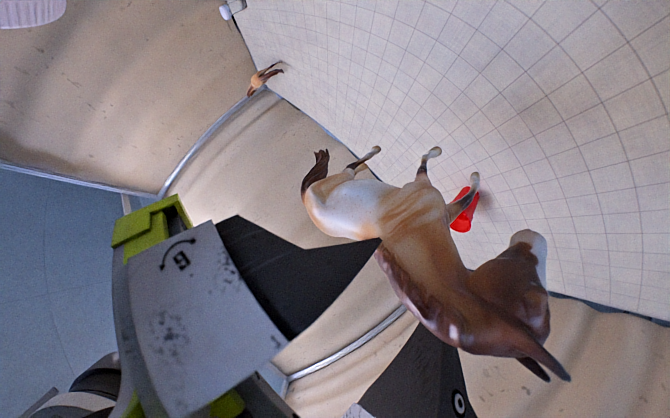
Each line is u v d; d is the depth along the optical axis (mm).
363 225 89
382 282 492
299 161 575
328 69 273
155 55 191
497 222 175
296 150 581
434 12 59
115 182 339
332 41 191
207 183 604
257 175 579
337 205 105
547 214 77
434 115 178
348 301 492
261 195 570
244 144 610
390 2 76
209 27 236
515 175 108
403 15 83
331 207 108
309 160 568
